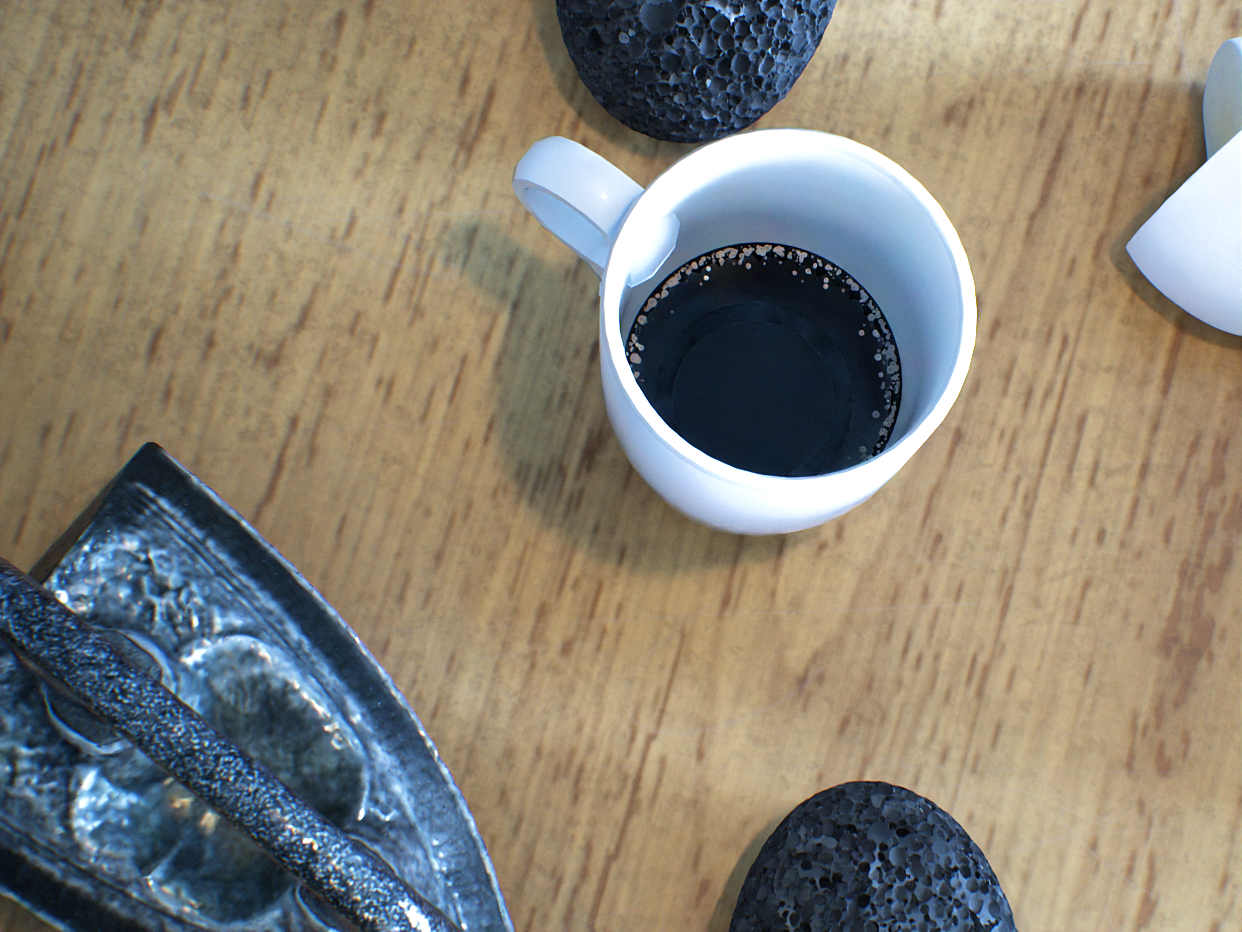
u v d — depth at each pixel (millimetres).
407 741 617
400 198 667
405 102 672
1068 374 675
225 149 666
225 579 611
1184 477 673
